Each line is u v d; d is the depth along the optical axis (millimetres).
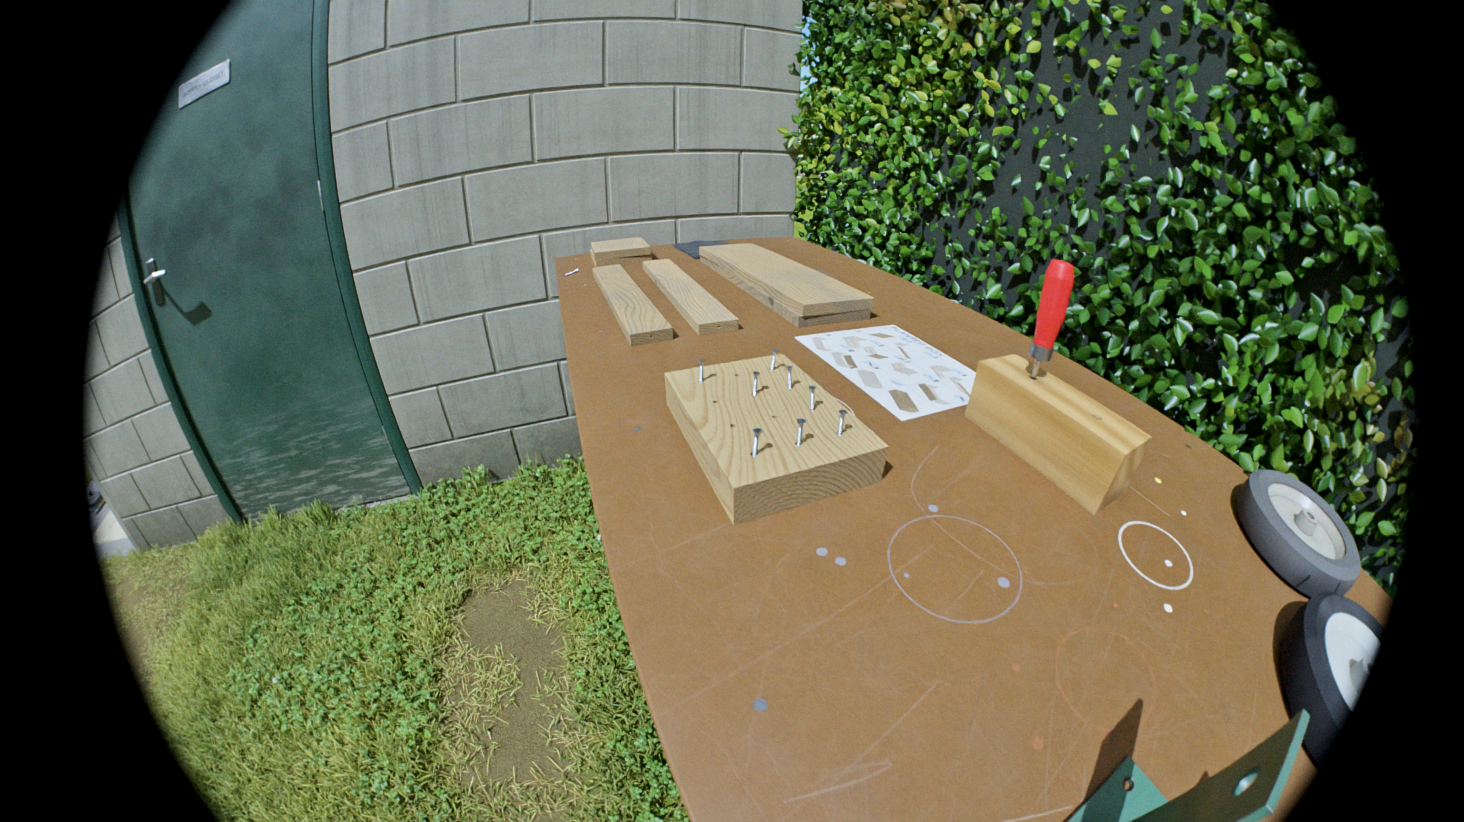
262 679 667
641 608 284
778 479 348
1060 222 691
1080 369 640
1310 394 296
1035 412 406
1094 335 686
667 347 643
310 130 726
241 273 786
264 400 981
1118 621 255
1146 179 493
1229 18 248
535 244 1185
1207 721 168
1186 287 488
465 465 1414
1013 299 843
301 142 727
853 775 192
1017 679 232
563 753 759
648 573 310
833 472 370
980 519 358
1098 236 627
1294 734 56
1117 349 596
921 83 883
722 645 263
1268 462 380
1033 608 277
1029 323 819
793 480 355
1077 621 262
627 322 676
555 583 1139
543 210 1147
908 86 913
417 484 1362
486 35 823
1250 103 283
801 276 851
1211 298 437
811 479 363
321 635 828
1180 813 87
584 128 1074
